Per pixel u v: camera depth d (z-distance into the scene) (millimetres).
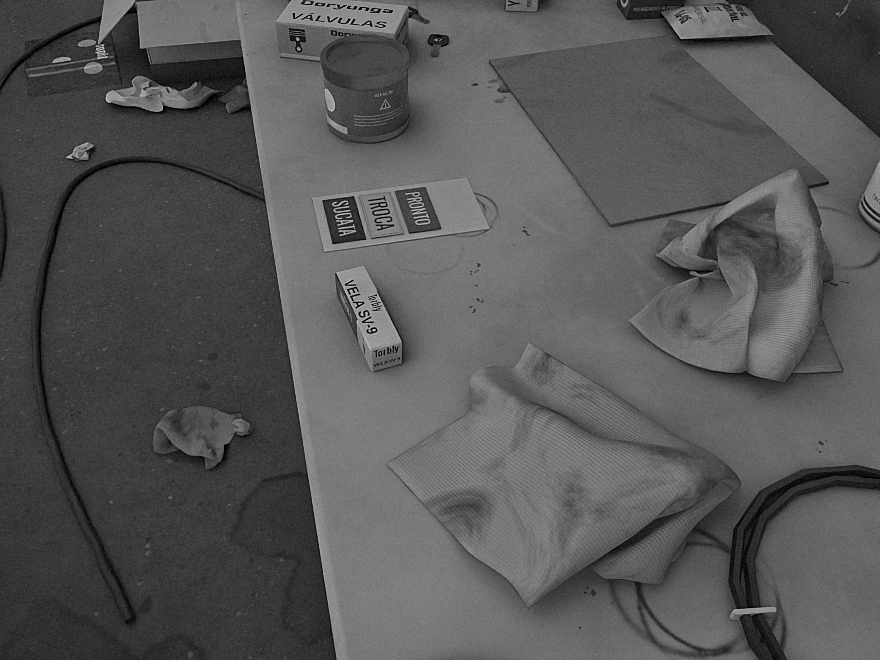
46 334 1892
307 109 808
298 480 1624
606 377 567
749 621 437
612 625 441
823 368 573
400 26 861
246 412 1742
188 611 1428
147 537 1528
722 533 482
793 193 564
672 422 539
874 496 502
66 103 2609
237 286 2019
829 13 1037
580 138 773
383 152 757
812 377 570
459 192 714
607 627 440
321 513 487
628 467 443
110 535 1530
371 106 738
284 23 853
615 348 586
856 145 781
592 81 850
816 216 640
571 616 444
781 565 468
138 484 1610
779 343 545
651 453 450
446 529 480
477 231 678
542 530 443
